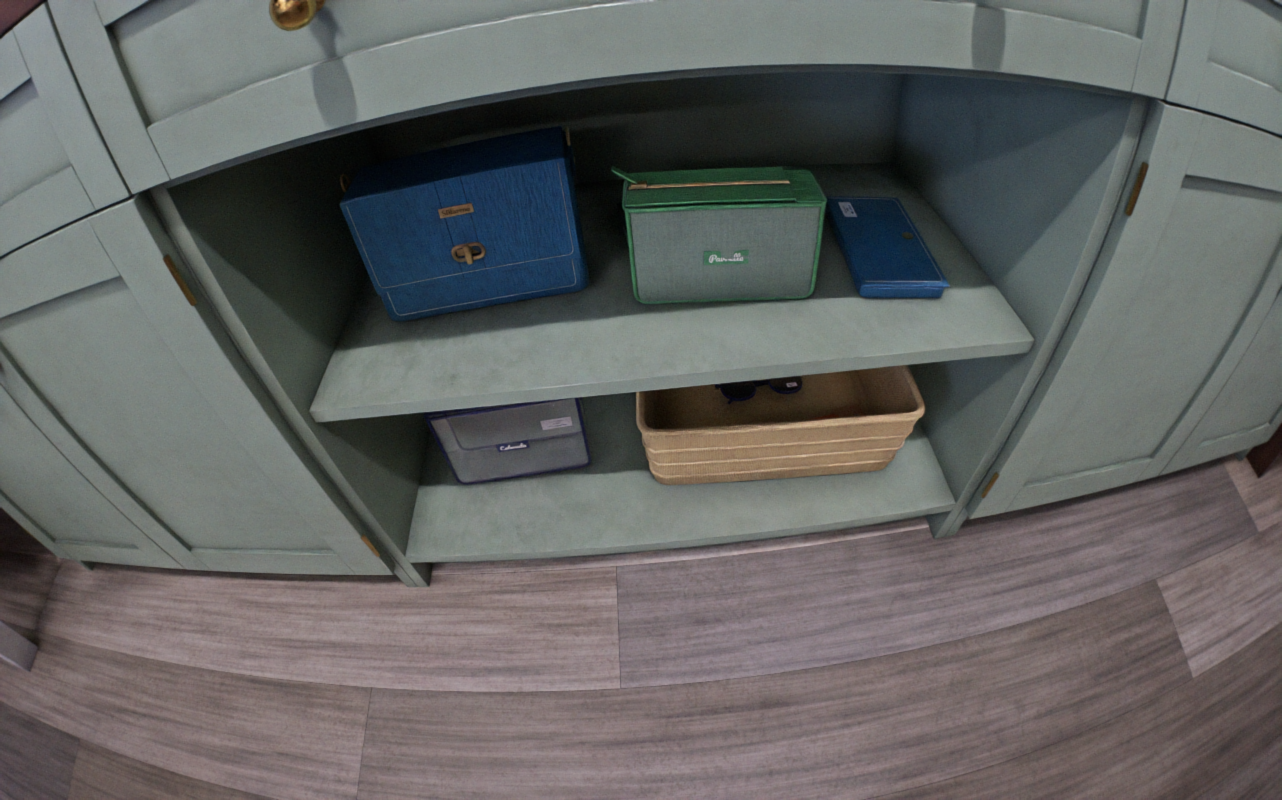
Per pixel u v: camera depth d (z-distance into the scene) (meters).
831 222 0.664
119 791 0.587
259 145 0.326
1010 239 0.522
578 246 0.575
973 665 0.630
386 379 0.576
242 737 0.668
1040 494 0.663
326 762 0.646
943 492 0.713
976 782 0.526
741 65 0.304
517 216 0.544
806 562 0.780
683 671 0.700
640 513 0.763
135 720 0.676
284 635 0.784
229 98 0.300
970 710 0.591
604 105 0.733
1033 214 0.474
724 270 0.562
